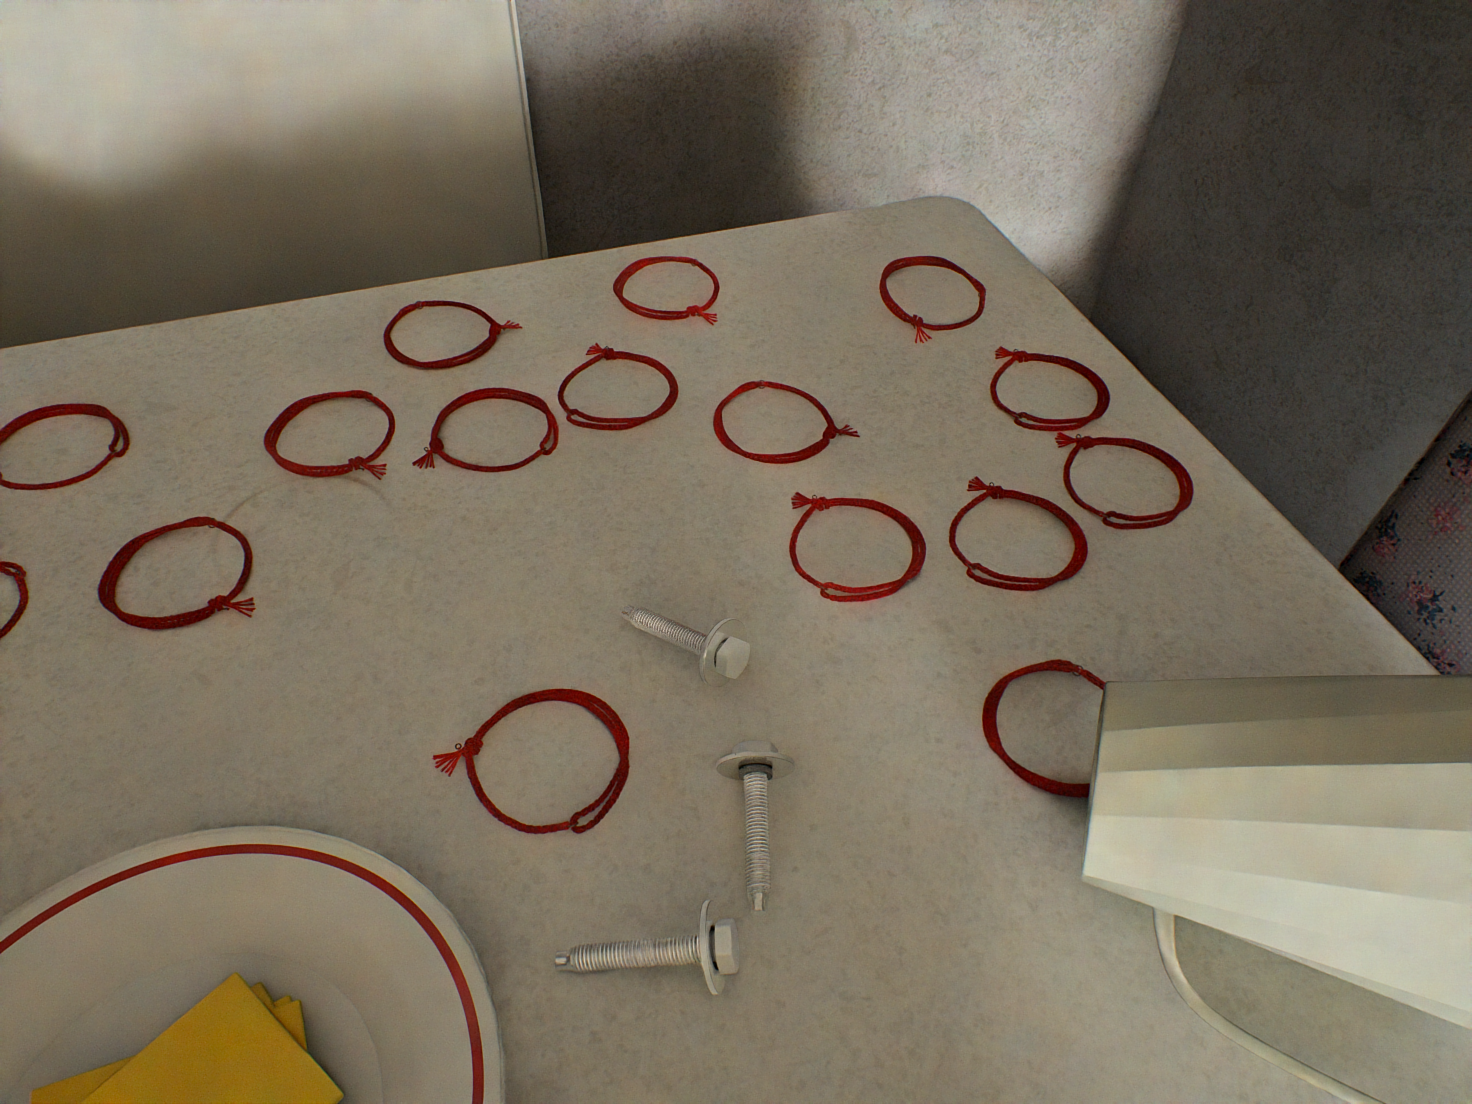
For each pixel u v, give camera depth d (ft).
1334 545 3.988
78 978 1.238
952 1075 1.229
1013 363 2.157
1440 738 1.134
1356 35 3.426
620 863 1.397
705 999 1.281
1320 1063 1.249
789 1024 1.263
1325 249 3.724
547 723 1.542
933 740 1.539
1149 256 4.573
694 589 1.723
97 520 1.794
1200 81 4.082
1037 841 1.434
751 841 1.380
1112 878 1.267
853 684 1.603
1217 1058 1.250
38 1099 1.146
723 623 1.546
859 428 2.007
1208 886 1.200
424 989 1.219
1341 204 3.622
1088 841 1.252
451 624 1.662
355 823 1.426
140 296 2.958
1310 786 1.150
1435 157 3.271
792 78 3.708
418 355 2.124
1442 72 3.190
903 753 1.523
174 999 1.249
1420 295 3.424
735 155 3.839
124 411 1.986
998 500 1.883
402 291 2.274
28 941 1.241
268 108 2.777
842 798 1.471
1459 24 3.110
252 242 2.959
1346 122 3.532
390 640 1.637
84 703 1.545
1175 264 4.436
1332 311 3.756
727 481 1.899
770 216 4.067
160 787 1.456
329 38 2.727
